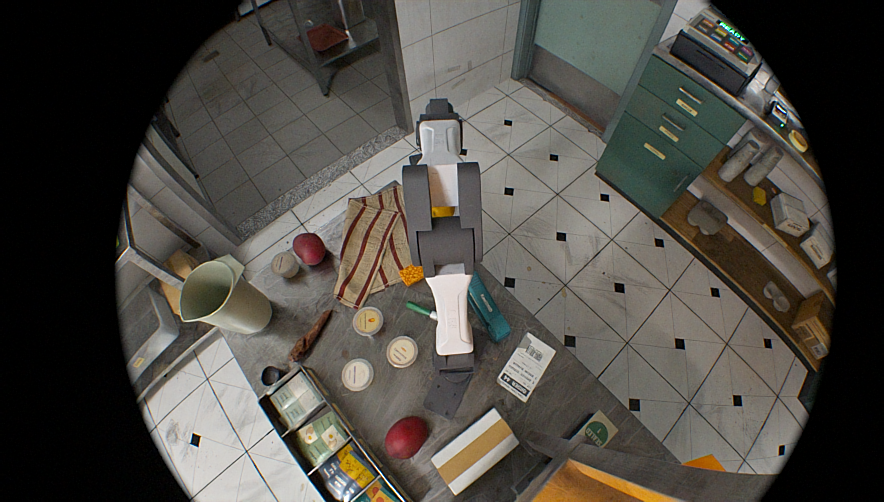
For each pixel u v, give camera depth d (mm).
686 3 1248
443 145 416
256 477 1310
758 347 1652
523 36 2124
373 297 749
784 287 1696
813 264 1295
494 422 618
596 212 1971
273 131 2169
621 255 1854
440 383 666
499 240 1862
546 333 730
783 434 1447
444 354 545
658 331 1674
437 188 390
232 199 1917
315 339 703
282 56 2569
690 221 1827
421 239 374
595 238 1894
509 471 613
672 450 1431
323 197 1940
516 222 1917
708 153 1371
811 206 1366
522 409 662
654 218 1940
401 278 769
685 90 1270
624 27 1678
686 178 1543
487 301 696
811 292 1619
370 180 2004
